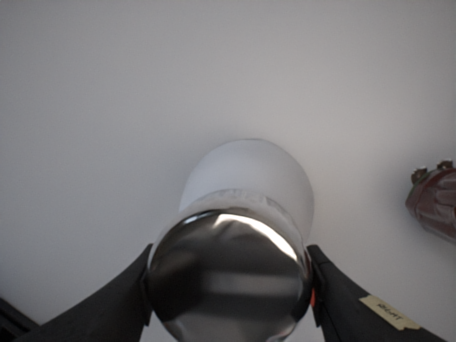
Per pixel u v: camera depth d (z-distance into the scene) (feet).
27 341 0.196
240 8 1.060
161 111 1.117
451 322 1.107
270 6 1.051
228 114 1.100
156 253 0.280
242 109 1.094
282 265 0.270
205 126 1.110
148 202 1.153
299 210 0.452
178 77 1.100
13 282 1.239
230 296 0.275
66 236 1.195
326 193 1.099
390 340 0.203
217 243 0.272
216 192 0.338
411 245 1.092
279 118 1.087
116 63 1.113
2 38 1.139
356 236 1.105
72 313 0.231
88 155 1.155
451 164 1.037
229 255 0.272
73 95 1.137
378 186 1.082
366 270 1.114
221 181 0.438
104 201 1.167
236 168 0.458
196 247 0.274
